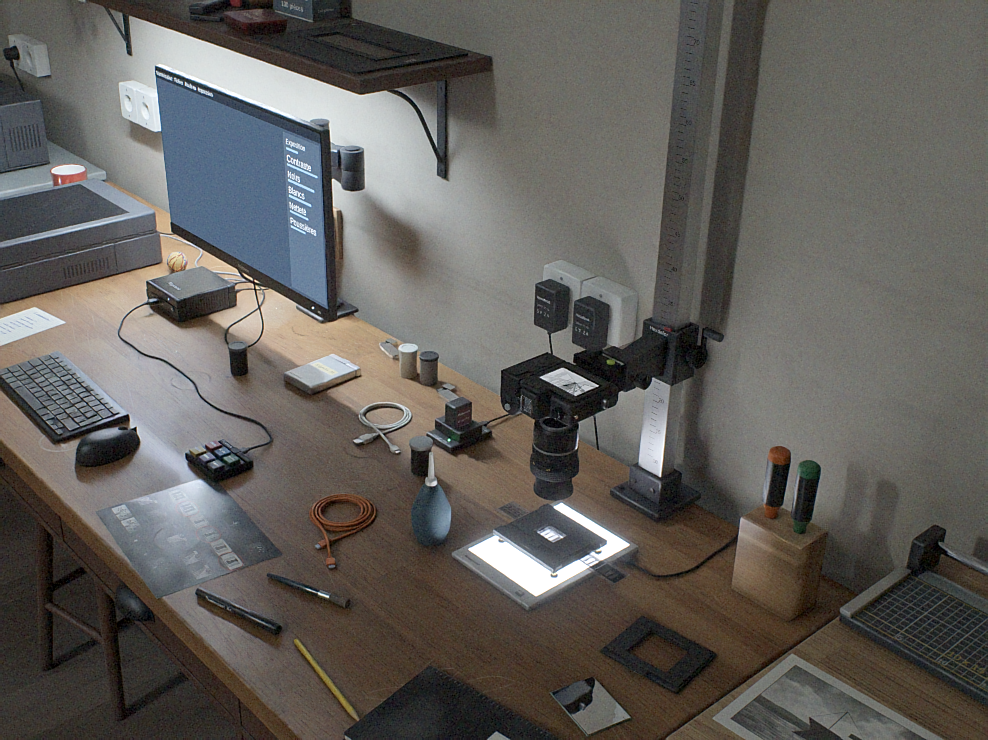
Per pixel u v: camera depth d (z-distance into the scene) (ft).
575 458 5.243
